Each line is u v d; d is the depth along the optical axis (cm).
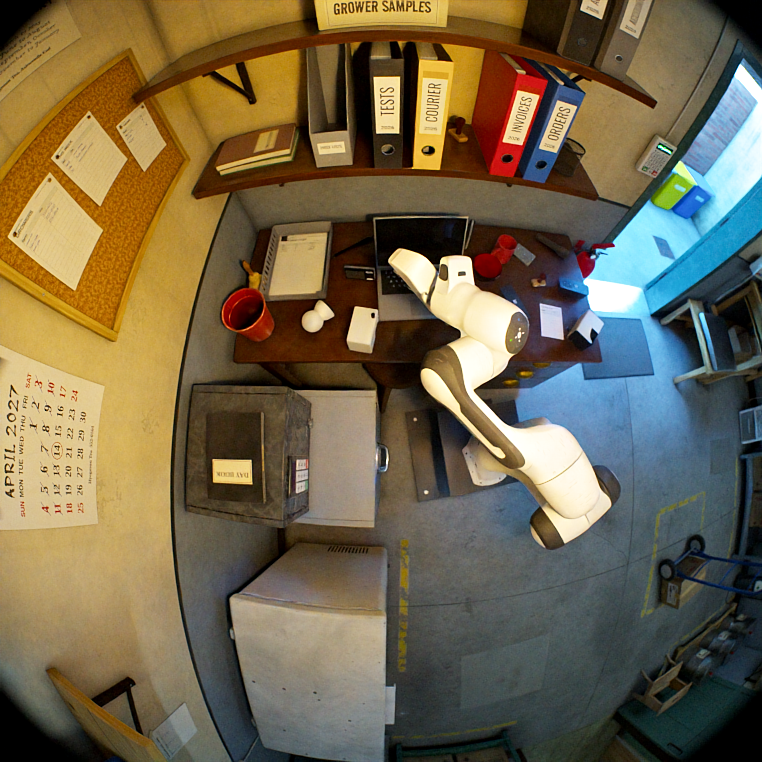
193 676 50.3
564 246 119.8
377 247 107.0
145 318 62.8
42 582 20.5
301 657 69.2
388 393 152.1
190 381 84.3
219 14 31.8
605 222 108.7
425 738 106.9
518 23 37.1
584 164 81.4
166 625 50.7
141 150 46.5
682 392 171.3
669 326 186.8
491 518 157.7
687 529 140.4
